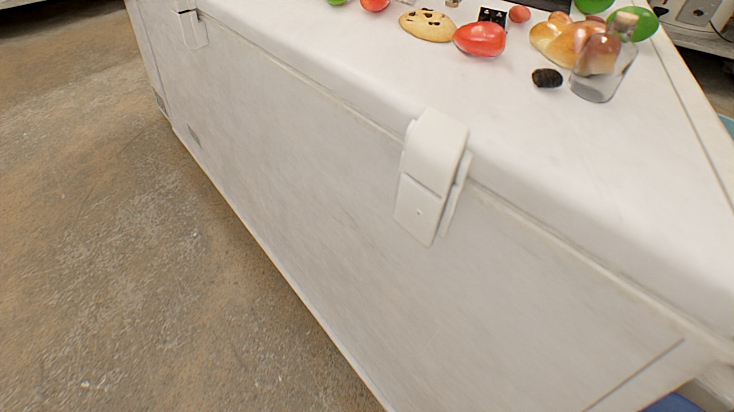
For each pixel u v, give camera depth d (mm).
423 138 250
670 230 186
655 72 349
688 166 230
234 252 858
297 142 495
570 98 301
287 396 621
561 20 383
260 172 670
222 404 609
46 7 2388
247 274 811
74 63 1692
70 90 1480
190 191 1021
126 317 725
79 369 647
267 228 772
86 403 605
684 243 180
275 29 424
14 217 928
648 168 227
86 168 1090
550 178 219
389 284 437
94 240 876
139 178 1059
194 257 844
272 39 420
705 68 1828
